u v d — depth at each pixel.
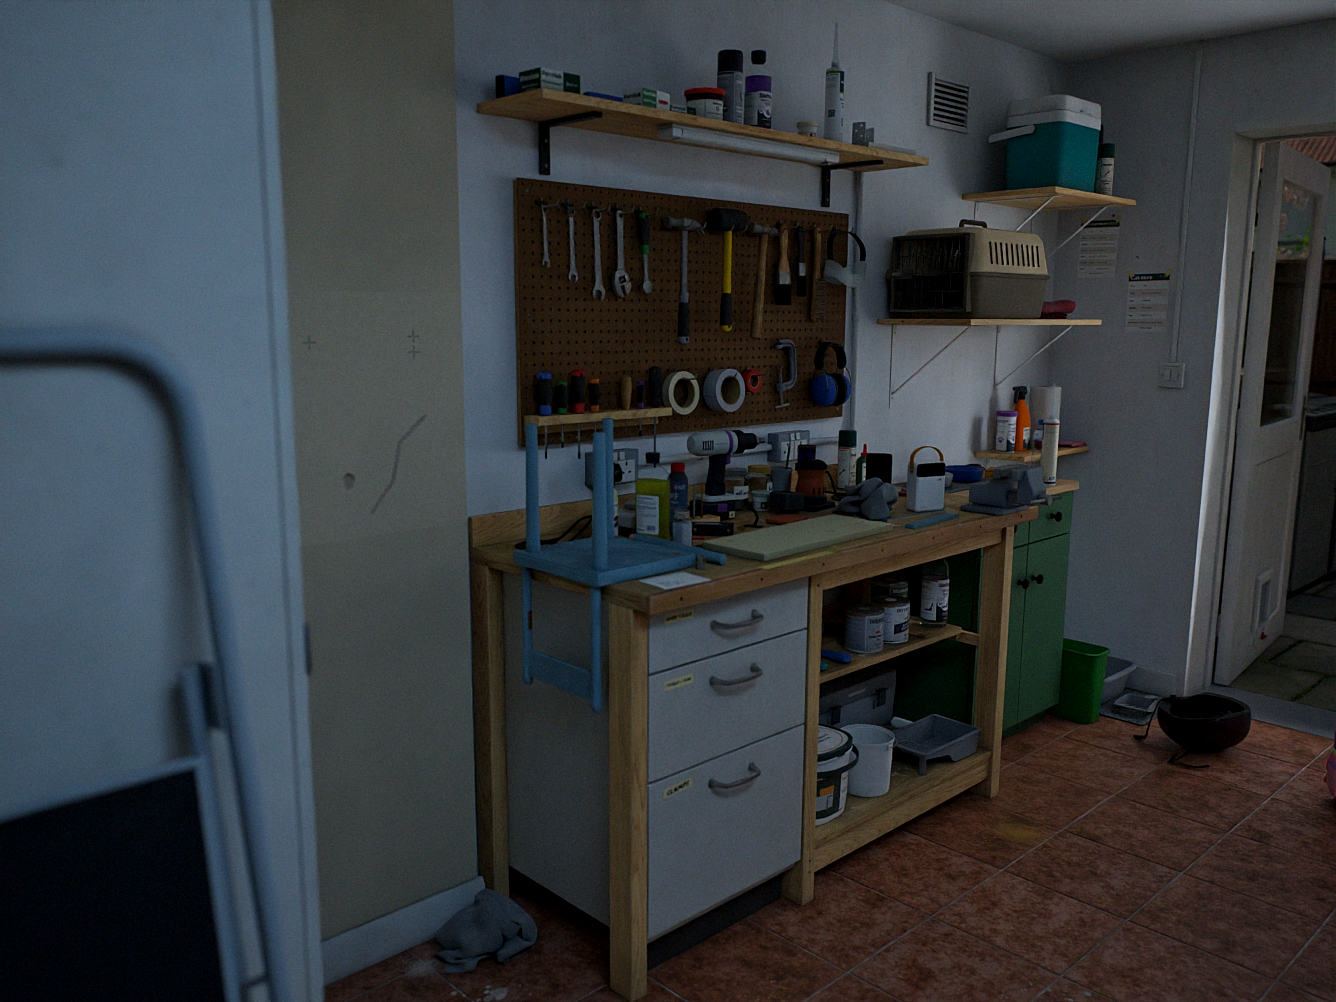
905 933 2.528
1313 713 3.934
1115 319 4.086
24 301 1.004
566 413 2.596
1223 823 3.082
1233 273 3.873
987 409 4.024
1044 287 3.534
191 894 1.084
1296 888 2.732
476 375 2.471
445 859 2.509
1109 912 2.618
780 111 3.054
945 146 3.627
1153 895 2.697
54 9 0.991
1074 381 4.229
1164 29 3.620
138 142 1.053
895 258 3.429
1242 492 4.092
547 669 2.306
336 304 2.154
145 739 1.130
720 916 2.521
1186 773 3.425
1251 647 4.458
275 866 1.249
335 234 2.135
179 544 1.128
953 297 3.731
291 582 1.221
